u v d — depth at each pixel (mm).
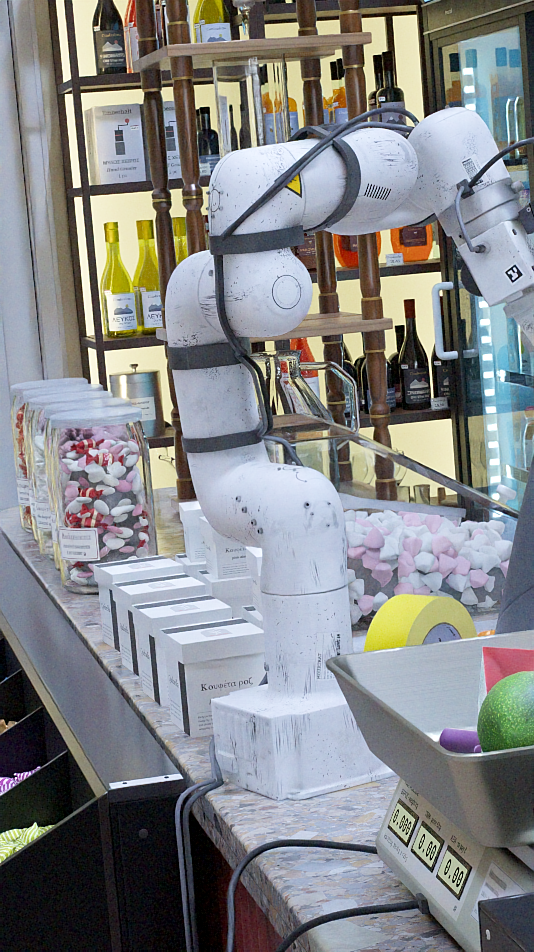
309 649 1903
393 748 1493
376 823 1786
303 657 1904
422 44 5598
